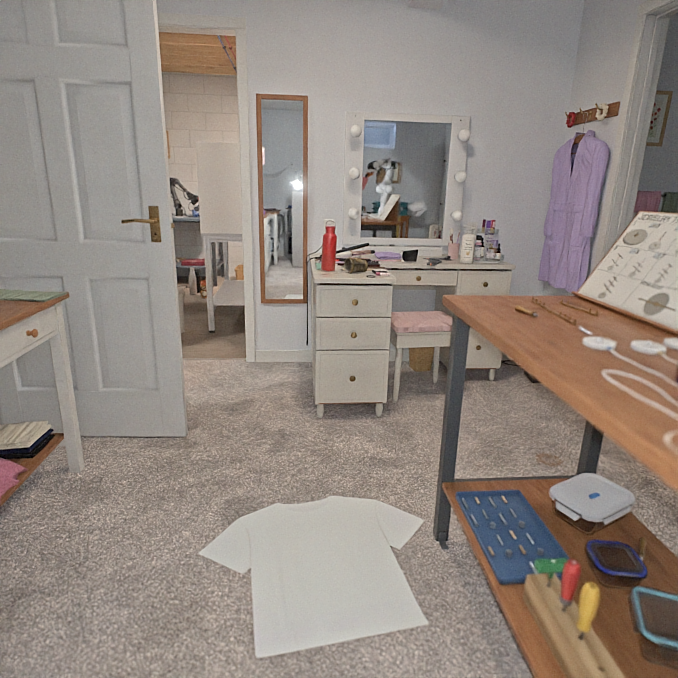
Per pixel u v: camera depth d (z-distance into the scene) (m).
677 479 0.583
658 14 2.410
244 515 1.812
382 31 2.895
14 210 2.028
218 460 2.170
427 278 2.893
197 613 1.392
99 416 2.304
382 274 2.419
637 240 1.424
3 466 1.697
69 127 1.952
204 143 3.612
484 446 2.350
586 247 2.856
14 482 1.674
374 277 2.377
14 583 1.479
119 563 1.567
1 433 1.887
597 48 2.823
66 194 2.015
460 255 3.204
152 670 1.225
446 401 1.576
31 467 1.778
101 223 2.057
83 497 1.891
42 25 1.840
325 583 1.506
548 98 3.090
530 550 1.326
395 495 1.954
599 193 2.747
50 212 2.044
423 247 3.195
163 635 1.321
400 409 2.724
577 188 2.881
